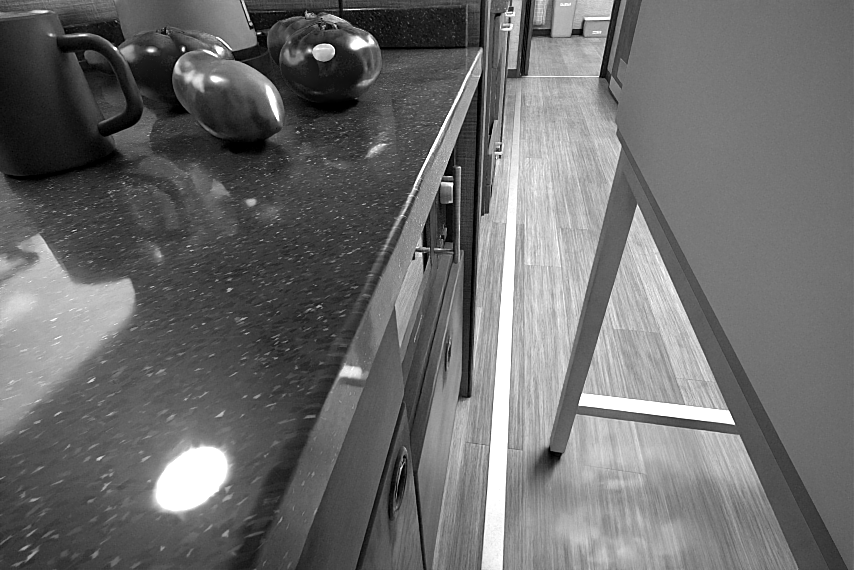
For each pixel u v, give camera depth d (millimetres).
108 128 326
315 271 204
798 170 221
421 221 293
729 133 294
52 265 216
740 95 284
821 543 193
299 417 139
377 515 337
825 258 197
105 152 333
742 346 257
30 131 291
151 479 123
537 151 2784
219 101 313
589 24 6270
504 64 2381
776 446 229
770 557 899
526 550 925
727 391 298
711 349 325
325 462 152
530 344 1412
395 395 365
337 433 162
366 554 313
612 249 709
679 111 386
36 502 119
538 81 4301
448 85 489
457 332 924
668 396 1230
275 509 119
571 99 3736
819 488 189
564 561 906
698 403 1208
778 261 230
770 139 247
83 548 109
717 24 326
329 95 408
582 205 2172
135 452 130
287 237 230
